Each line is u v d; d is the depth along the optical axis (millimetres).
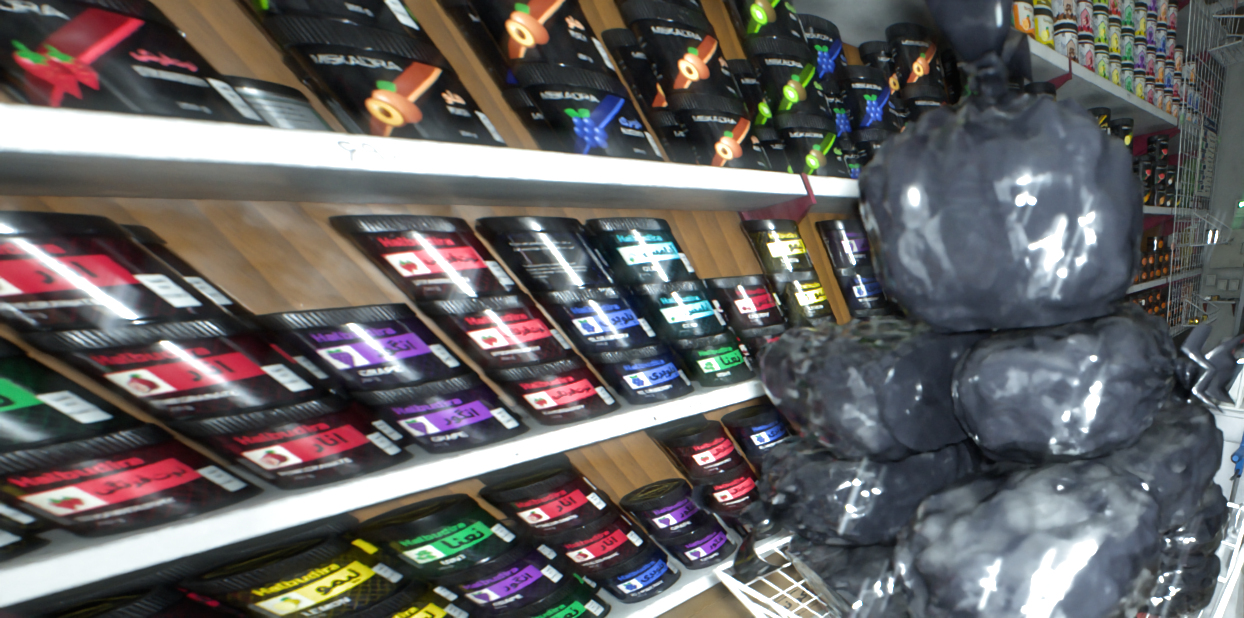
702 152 559
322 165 344
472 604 543
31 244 281
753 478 712
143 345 315
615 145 478
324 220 469
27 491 301
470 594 489
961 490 270
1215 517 406
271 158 327
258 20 369
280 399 364
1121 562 221
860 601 337
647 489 630
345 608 417
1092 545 209
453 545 462
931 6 200
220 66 409
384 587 438
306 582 396
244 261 441
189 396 333
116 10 287
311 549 398
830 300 952
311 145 338
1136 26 1267
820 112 635
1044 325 253
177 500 342
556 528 527
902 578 232
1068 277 221
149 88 297
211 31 402
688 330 581
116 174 322
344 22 342
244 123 329
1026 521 232
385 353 396
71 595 359
